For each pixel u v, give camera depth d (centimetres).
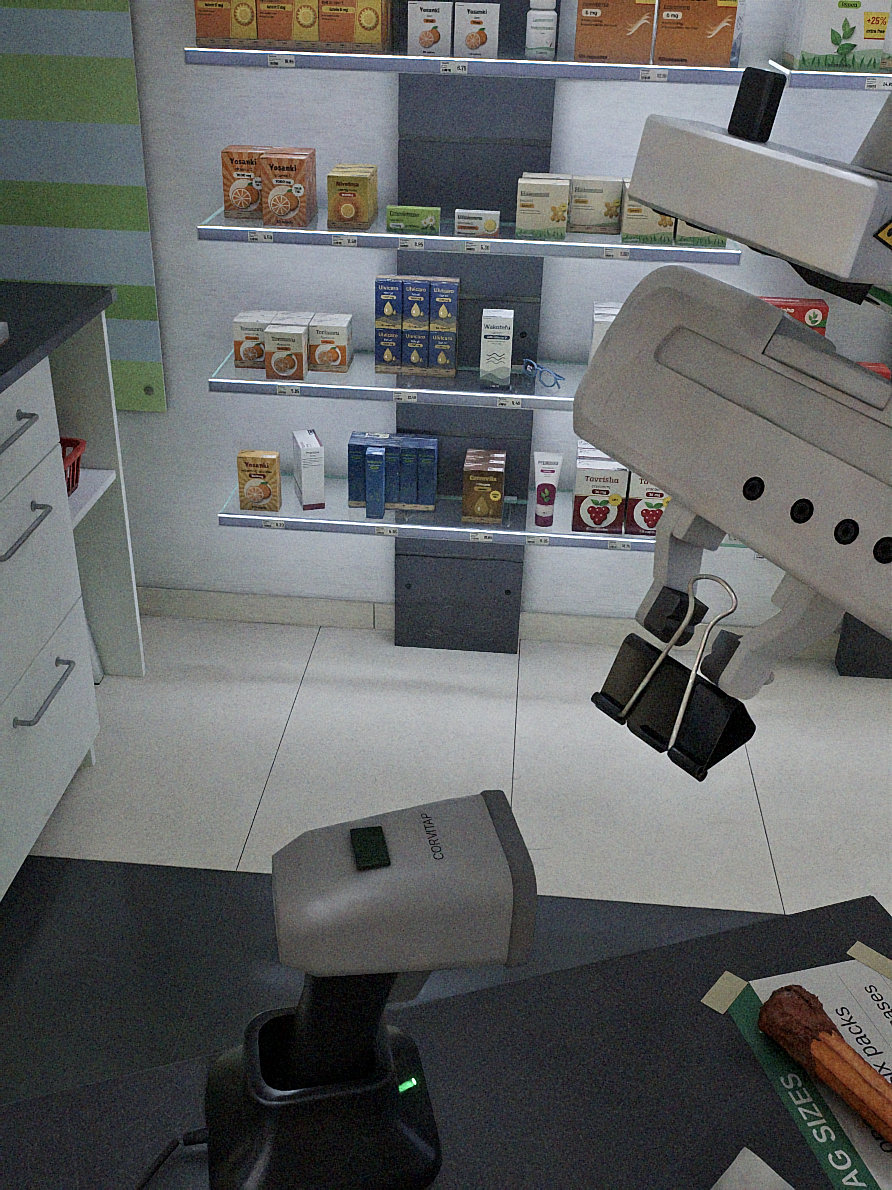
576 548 279.9
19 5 230.6
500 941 49.7
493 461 252.8
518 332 247.9
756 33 224.4
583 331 254.7
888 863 224.1
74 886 212.7
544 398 236.6
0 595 189.7
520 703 267.7
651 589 42.9
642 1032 63.7
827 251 30.1
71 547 218.5
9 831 199.0
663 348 43.9
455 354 243.4
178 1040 183.8
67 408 242.0
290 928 48.2
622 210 224.9
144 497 282.8
